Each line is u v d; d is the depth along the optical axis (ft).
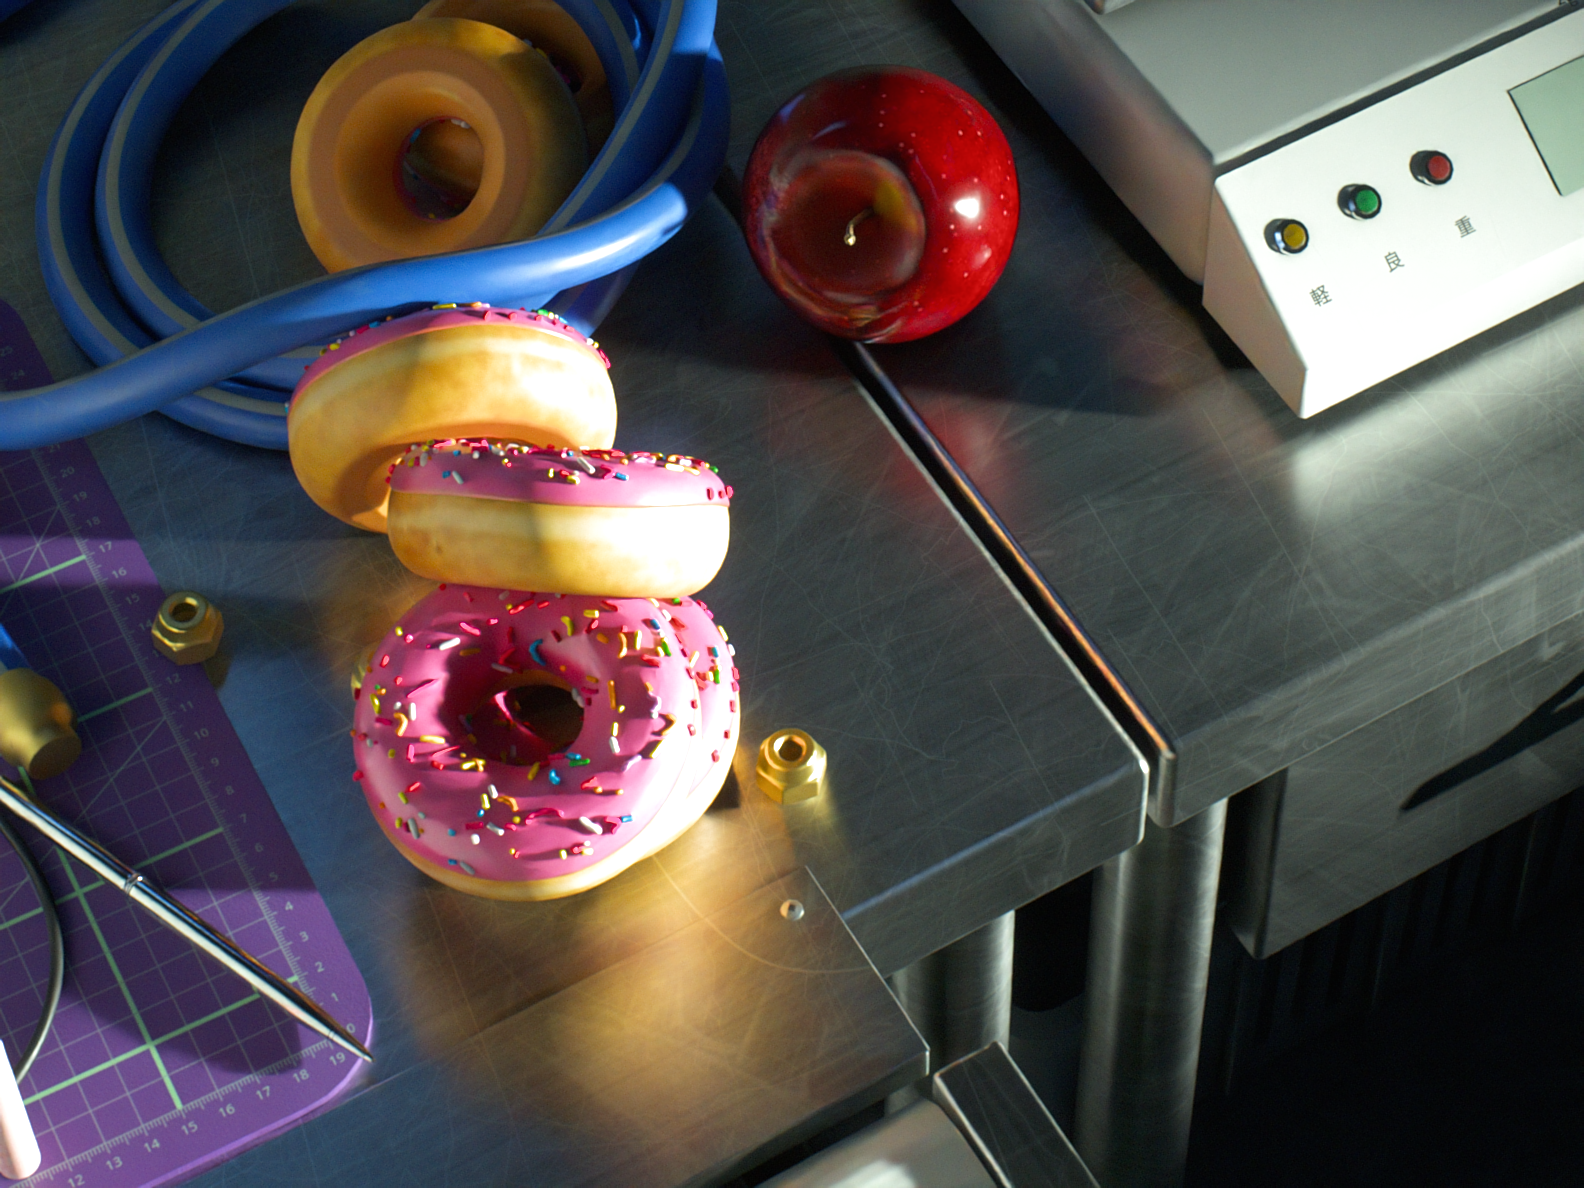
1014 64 3.975
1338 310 3.675
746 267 3.880
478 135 3.789
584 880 3.245
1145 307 3.835
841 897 3.396
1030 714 3.519
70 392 3.537
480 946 3.370
